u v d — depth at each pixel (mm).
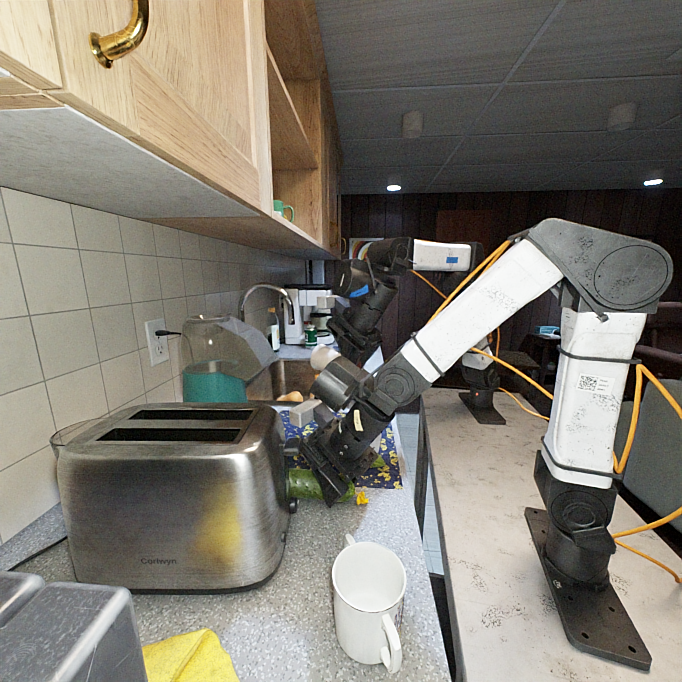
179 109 339
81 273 567
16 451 466
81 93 223
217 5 422
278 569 412
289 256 2124
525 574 397
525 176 3056
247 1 528
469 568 405
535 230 298
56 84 205
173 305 842
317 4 1108
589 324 310
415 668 309
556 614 350
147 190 459
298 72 1274
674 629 336
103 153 319
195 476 340
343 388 431
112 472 340
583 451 342
